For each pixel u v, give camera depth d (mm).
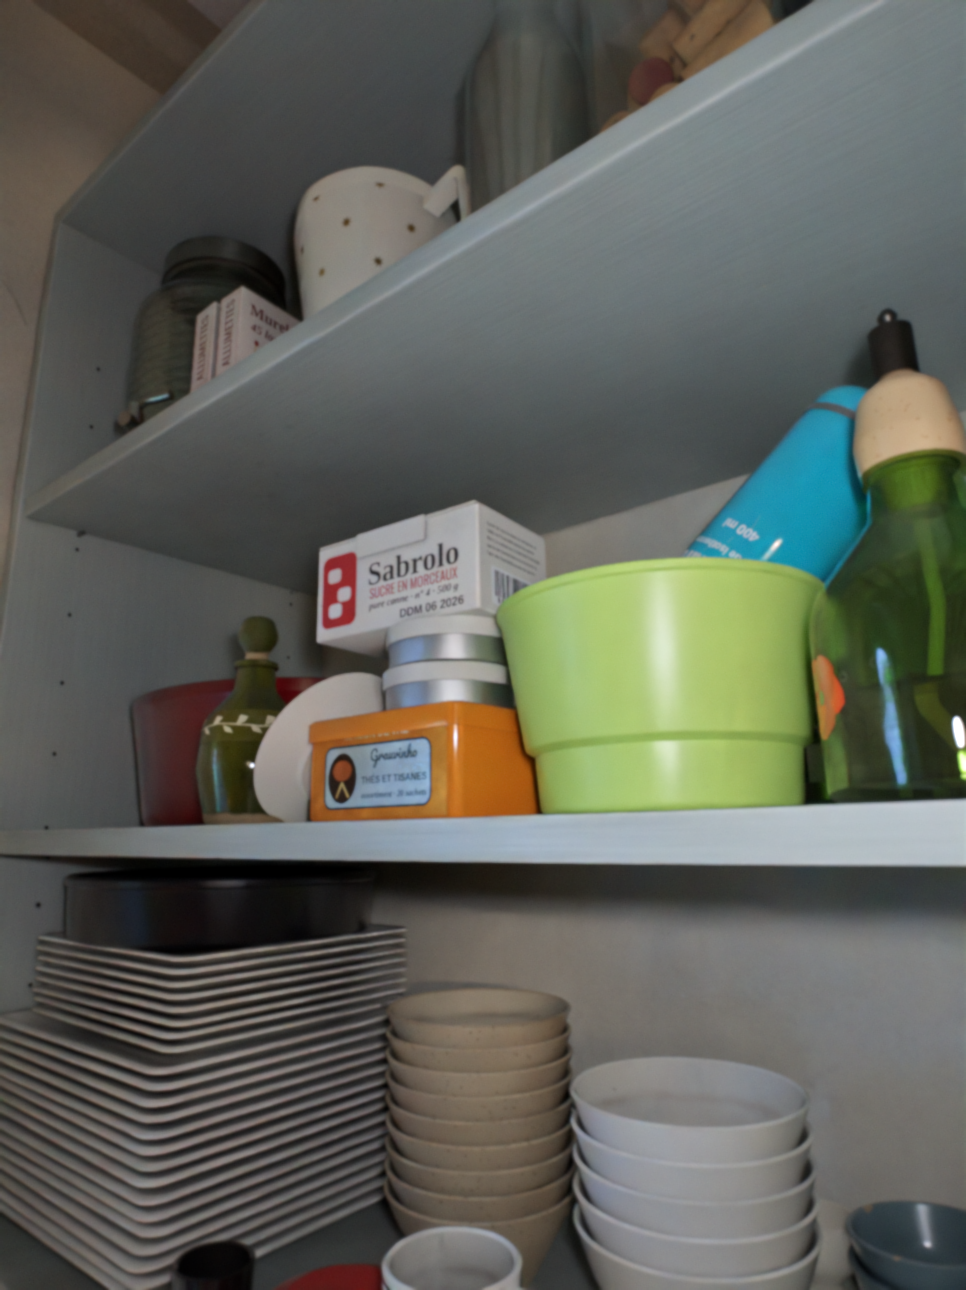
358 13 595
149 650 793
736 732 315
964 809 220
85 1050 524
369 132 699
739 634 318
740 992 591
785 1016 568
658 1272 368
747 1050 581
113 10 903
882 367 294
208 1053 557
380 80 650
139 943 544
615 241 393
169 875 747
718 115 323
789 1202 377
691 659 315
